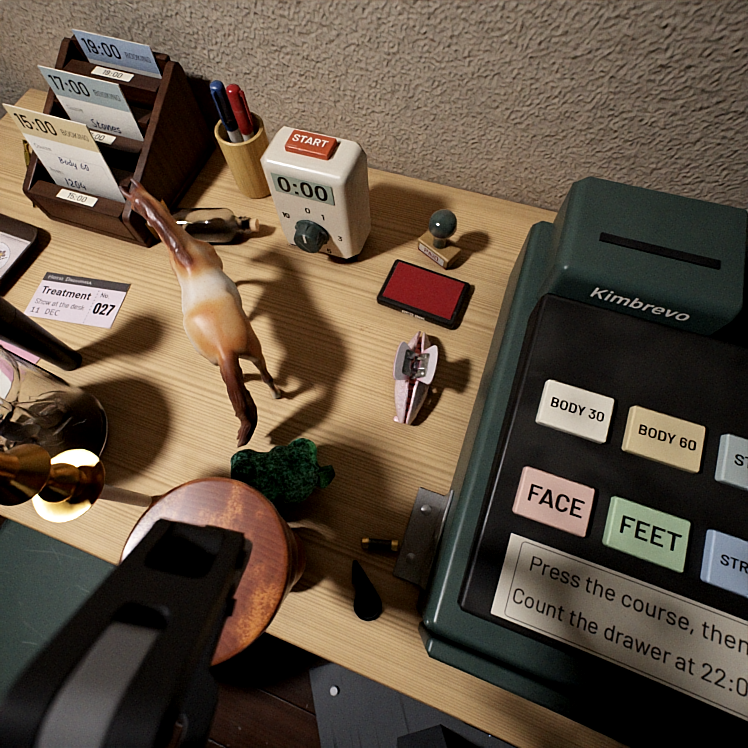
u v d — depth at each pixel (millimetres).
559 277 323
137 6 490
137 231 513
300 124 557
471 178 539
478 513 311
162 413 457
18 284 530
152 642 83
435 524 400
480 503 313
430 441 432
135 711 71
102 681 73
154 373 475
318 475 378
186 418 454
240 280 516
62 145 474
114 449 445
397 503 411
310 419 447
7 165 609
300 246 477
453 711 349
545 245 395
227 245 537
